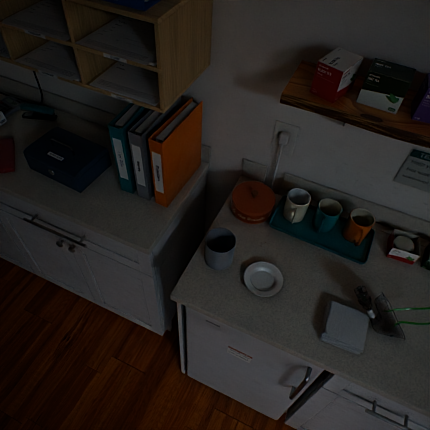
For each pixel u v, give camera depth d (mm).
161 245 1337
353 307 1114
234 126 1311
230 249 1200
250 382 1451
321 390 1174
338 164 1238
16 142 1505
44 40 1178
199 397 1764
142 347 1900
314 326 1070
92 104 1548
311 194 1366
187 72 1040
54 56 1123
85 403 1724
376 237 1287
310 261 1211
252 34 1049
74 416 1688
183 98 1319
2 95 1703
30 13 1046
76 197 1335
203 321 1210
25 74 1594
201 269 1172
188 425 1688
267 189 1314
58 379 1784
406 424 1020
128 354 1875
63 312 1998
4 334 1908
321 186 1320
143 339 1927
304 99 917
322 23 951
